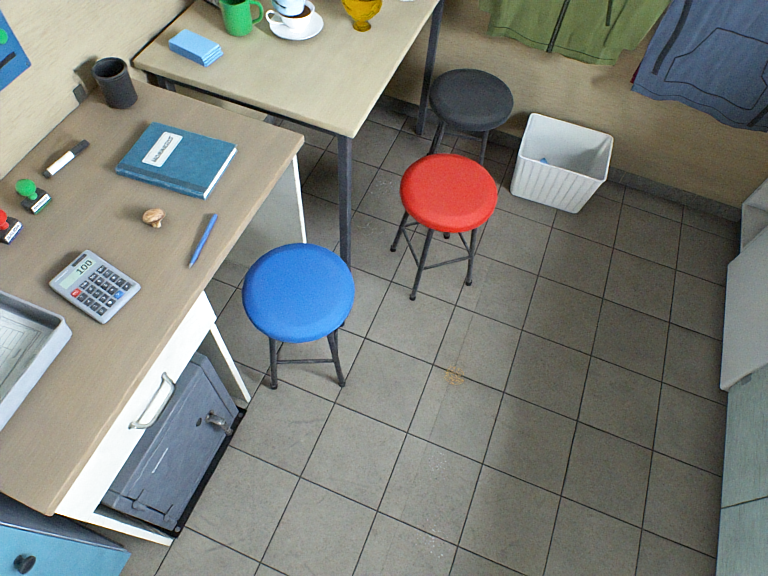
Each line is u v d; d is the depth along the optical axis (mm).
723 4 1478
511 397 1736
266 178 1193
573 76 1948
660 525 1554
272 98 1329
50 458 861
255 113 2146
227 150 1206
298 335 1326
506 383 1763
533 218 2127
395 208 2115
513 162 2280
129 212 1125
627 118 1999
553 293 1950
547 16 1643
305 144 2270
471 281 1934
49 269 1043
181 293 1031
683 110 1888
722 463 1658
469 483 1589
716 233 2139
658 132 1995
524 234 2083
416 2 1578
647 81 1742
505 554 1494
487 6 1689
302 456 1604
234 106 1975
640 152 2095
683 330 1899
